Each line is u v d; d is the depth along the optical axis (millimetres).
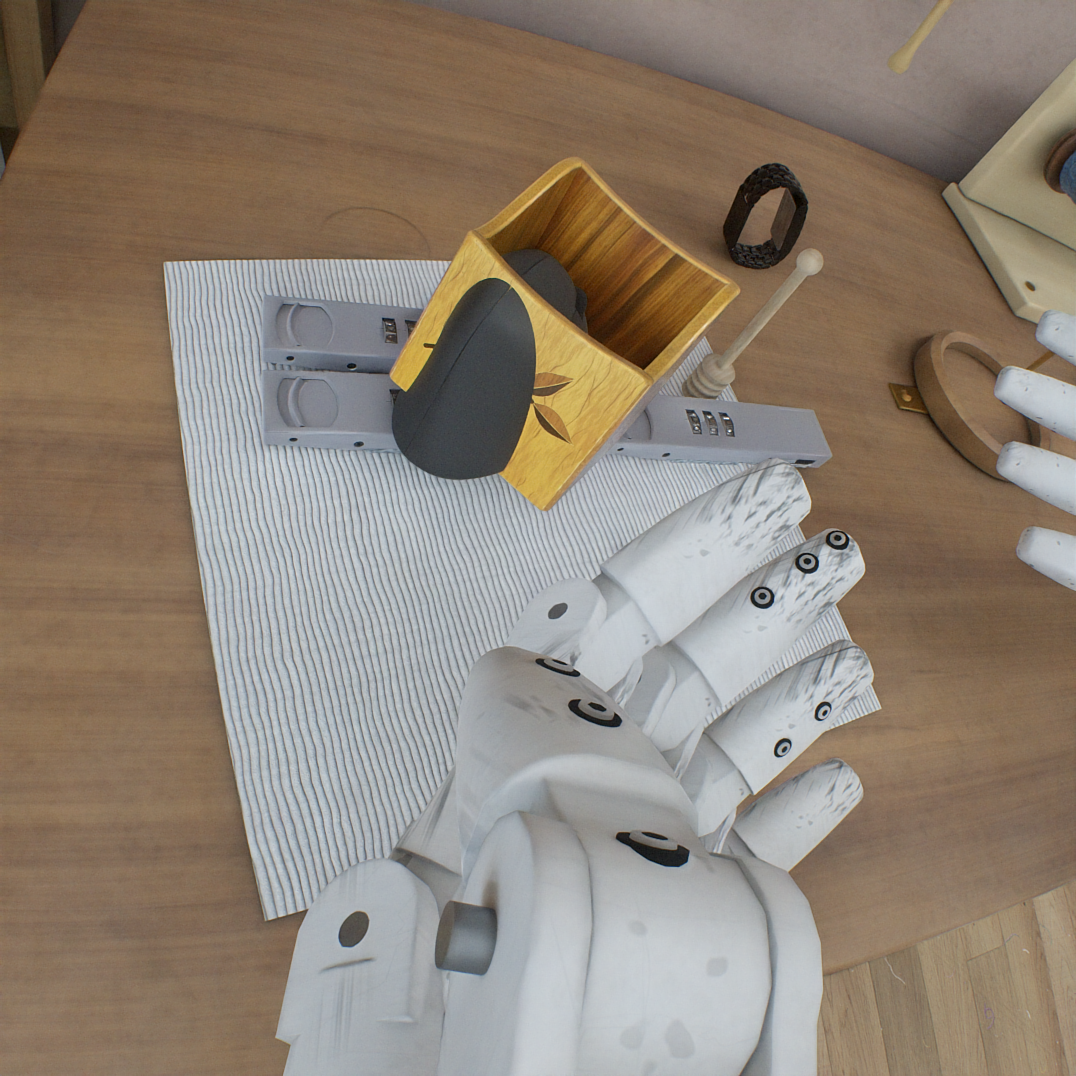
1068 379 622
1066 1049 1185
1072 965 1280
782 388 444
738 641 105
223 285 332
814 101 664
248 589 273
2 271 299
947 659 389
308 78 433
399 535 305
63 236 318
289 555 285
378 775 259
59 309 301
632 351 314
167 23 417
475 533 318
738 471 391
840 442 441
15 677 233
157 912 217
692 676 105
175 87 390
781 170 436
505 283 259
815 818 120
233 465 293
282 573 280
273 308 315
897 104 668
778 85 646
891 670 370
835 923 294
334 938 70
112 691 243
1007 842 347
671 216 491
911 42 518
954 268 630
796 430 399
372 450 316
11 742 223
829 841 312
